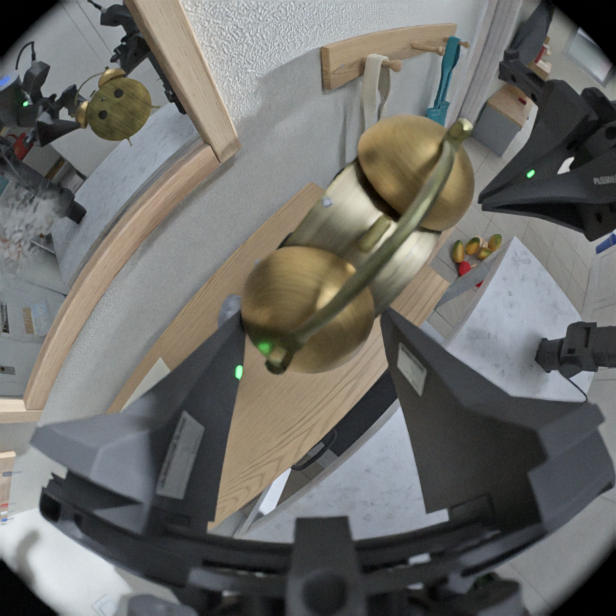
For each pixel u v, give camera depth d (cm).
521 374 32.6
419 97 53.1
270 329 7.7
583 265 120.2
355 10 18.3
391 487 31.6
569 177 5.4
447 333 127.0
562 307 33.6
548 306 34.3
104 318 30.4
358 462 33.4
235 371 8.7
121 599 23.7
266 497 48.2
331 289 7.3
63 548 24.9
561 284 121.0
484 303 36.5
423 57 37.1
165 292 39.5
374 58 25.2
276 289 7.4
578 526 27.8
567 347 23.4
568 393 29.4
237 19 13.2
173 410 5.1
